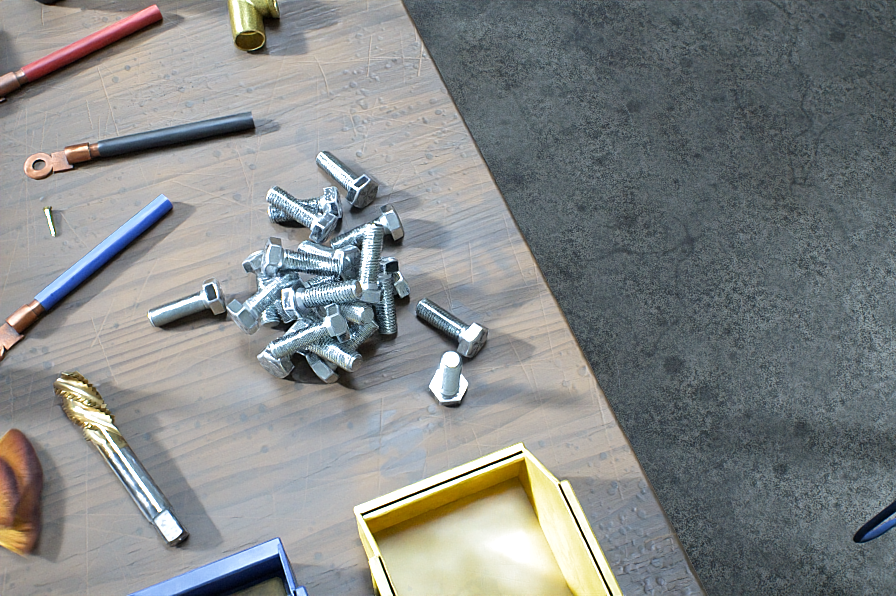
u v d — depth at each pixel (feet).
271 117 2.297
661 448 5.090
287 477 1.946
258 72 2.349
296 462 1.959
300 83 2.338
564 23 6.226
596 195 5.709
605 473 1.959
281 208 2.124
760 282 5.494
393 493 1.805
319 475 1.949
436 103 2.320
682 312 5.410
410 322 2.088
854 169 5.810
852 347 5.340
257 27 2.326
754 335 5.360
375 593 1.778
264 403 2.008
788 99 6.011
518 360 2.056
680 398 5.204
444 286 2.124
